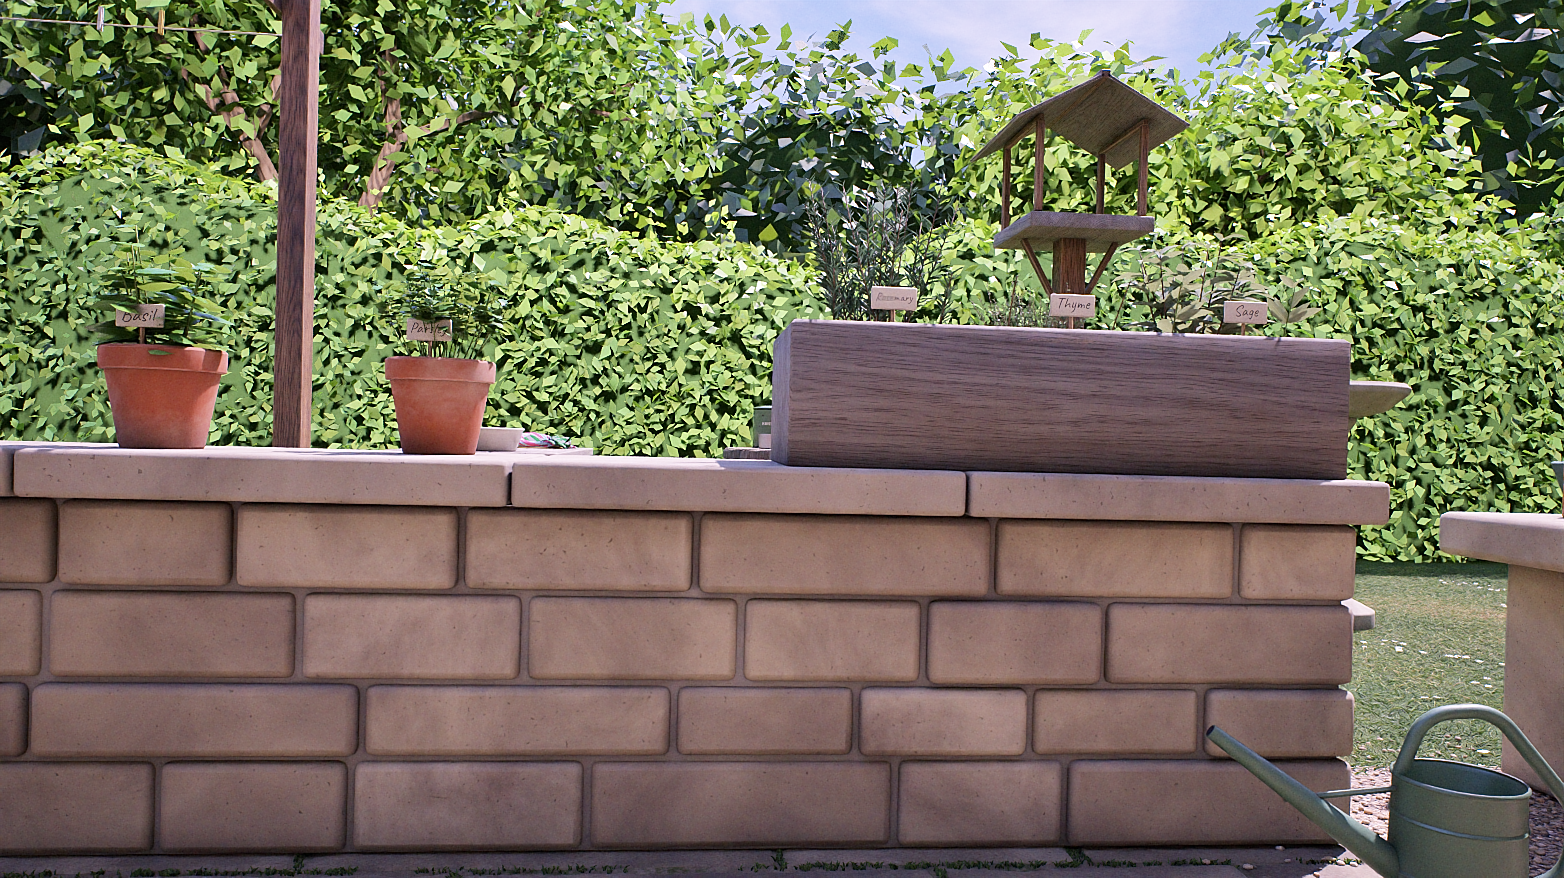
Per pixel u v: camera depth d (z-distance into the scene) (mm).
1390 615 3501
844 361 1384
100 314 4700
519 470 1307
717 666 1370
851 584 1374
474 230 5083
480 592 1349
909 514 1359
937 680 1389
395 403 1476
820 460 1383
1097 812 1410
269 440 4825
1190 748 1430
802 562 1368
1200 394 1430
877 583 1378
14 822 1291
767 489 1336
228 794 1311
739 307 4849
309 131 2982
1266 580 1435
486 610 1340
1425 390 5306
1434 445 5301
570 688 1354
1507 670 1773
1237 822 1428
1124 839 1414
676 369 4932
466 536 1338
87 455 1261
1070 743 1415
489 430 2617
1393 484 5260
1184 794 1421
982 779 1402
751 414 4938
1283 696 1433
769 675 1375
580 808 1358
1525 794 1197
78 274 4702
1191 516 1389
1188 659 1426
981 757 1413
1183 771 1421
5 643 1289
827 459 1383
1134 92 2973
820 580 1371
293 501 1287
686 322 4884
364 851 1340
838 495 1345
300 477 1283
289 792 1317
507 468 1311
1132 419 1421
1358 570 4810
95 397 4601
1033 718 1417
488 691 1342
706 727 1367
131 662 1302
